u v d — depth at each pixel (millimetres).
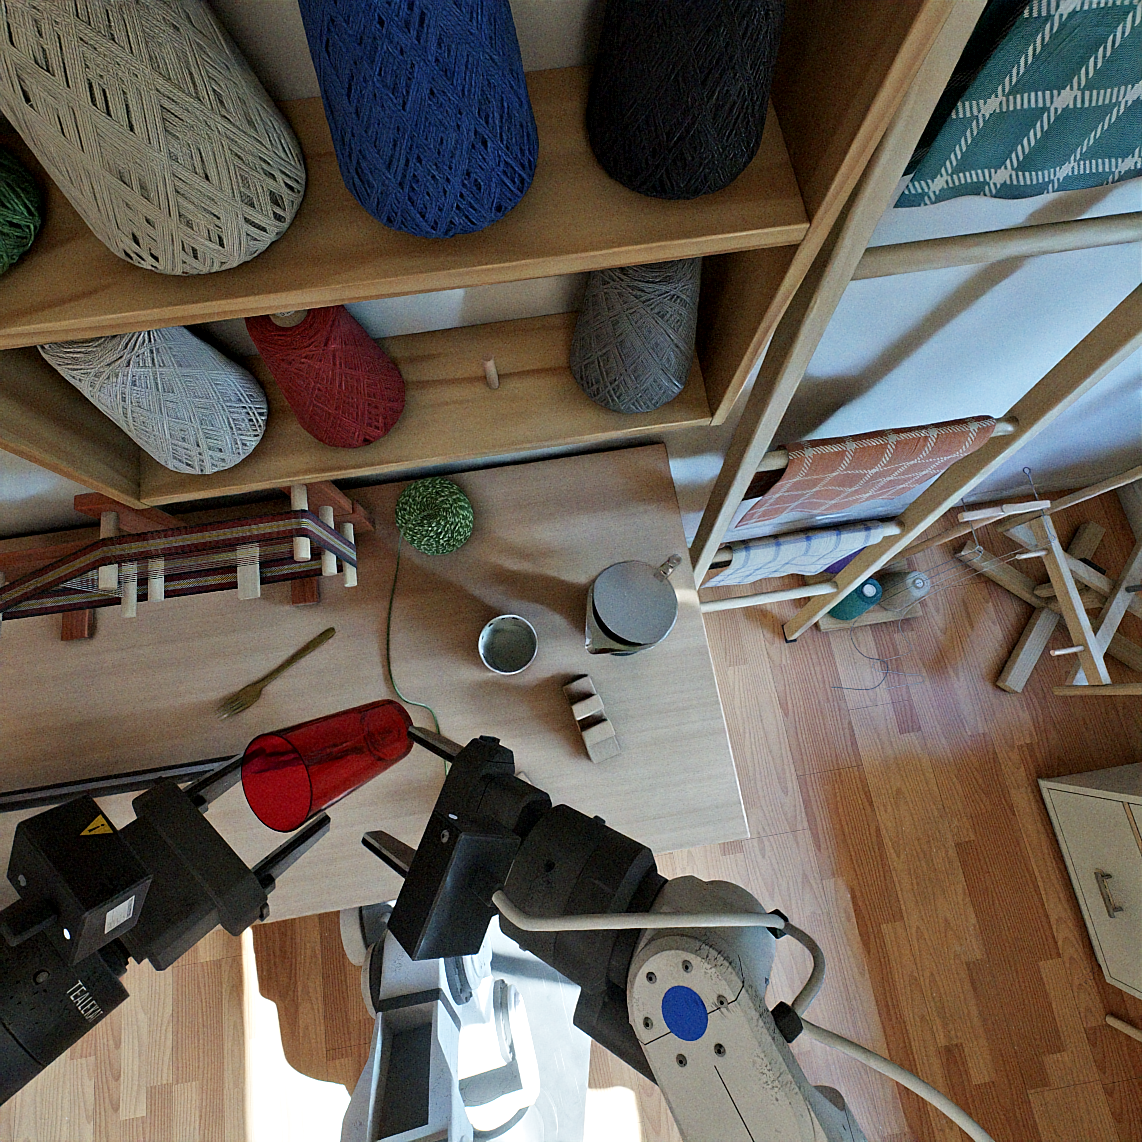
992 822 1559
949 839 1549
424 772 828
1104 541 1748
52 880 282
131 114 254
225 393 517
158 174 276
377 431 558
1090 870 1413
